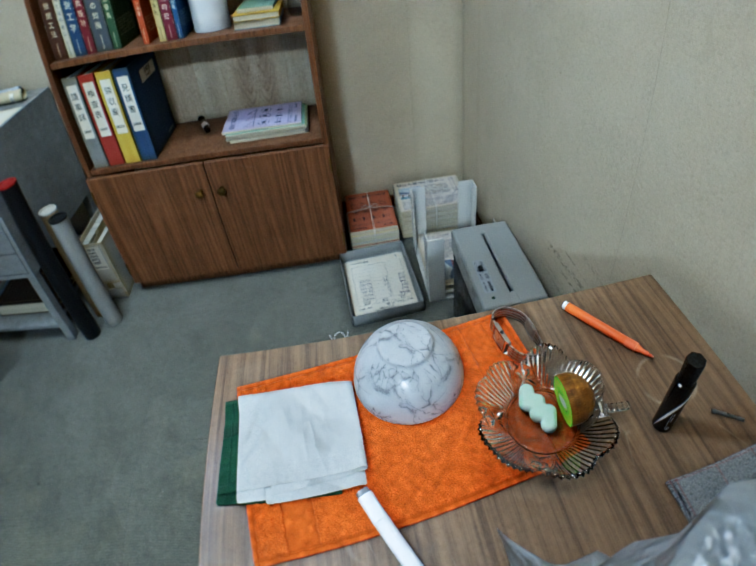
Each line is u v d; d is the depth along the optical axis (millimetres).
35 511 887
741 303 566
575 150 994
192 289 1656
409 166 1998
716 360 531
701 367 396
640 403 493
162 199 1459
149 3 1266
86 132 1321
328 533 384
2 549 788
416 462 447
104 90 1273
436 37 1732
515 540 378
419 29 1702
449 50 1769
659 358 543
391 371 482
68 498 943
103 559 823
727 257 587
